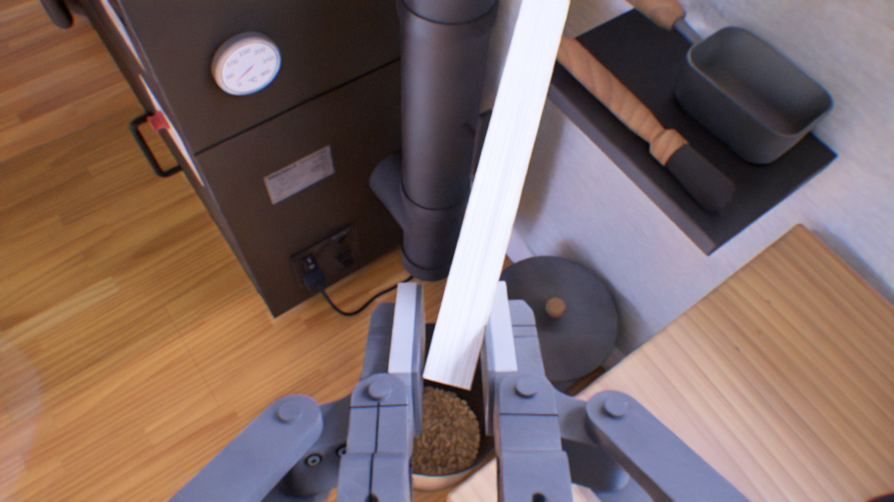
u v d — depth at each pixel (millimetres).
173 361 980
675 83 516
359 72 664
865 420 446
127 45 610
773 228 586
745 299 489
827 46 455
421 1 478
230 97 580
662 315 817
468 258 157
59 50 1284
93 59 1277
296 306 1038
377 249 1013
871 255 512
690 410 442
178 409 944
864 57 437
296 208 783
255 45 533
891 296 515
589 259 901
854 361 468
